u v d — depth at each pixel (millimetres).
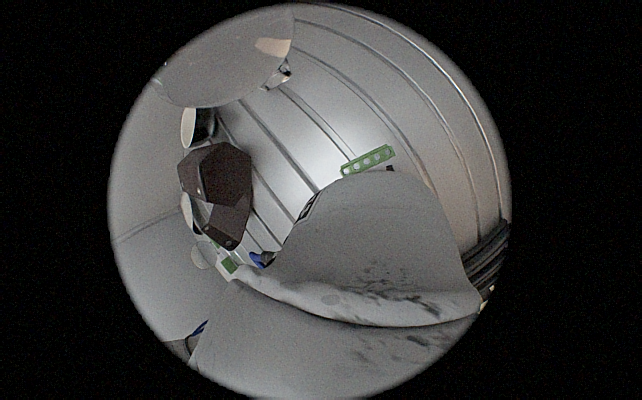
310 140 148
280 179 182
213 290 425
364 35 64
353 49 82
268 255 75
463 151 76
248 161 186
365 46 76
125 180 123
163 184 299
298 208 187
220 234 212
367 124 118
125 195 140
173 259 353
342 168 121
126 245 167
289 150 162
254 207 222
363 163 102
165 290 249
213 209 244
